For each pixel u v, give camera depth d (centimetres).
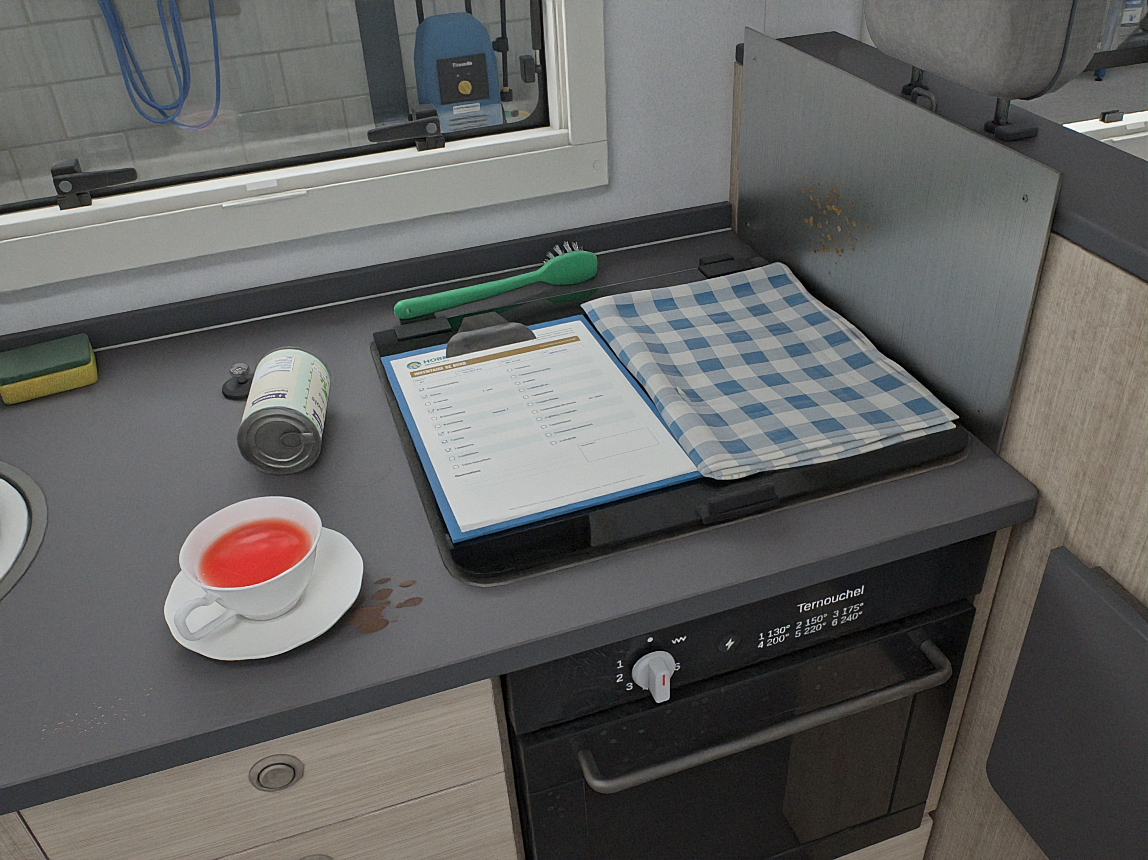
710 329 106.5
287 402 88.4
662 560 79.6
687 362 101.1
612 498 84.1
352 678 71.0
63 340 108.1
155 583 80.1
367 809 80.2
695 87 120.9
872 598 85.4
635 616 75.5
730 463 86.0
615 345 103.4
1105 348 74.4
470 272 122.5
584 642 75.2
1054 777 85.3
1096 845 81.7
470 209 120.0
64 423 100.3
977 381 88.7
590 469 87.3
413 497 87.8
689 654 81.4
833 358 100.5
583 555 80.3
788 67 107.4
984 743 101.7
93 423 100.1
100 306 111.7
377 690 70.9
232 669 72.2
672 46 117.2
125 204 104.5
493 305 116.8
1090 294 74.7
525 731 79.9
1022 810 90.9
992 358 86.0
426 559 81.0
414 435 93.2
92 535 85.5
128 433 98.3
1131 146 143.9
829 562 79.5
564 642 74.5
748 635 82.6
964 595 89.7
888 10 93.6
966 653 96.8
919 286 93.8
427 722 77.0
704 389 96.9
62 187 103.5
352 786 78.2
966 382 90.3
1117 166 82.0
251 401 89.8
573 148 116.4
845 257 105.2
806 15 120.5
